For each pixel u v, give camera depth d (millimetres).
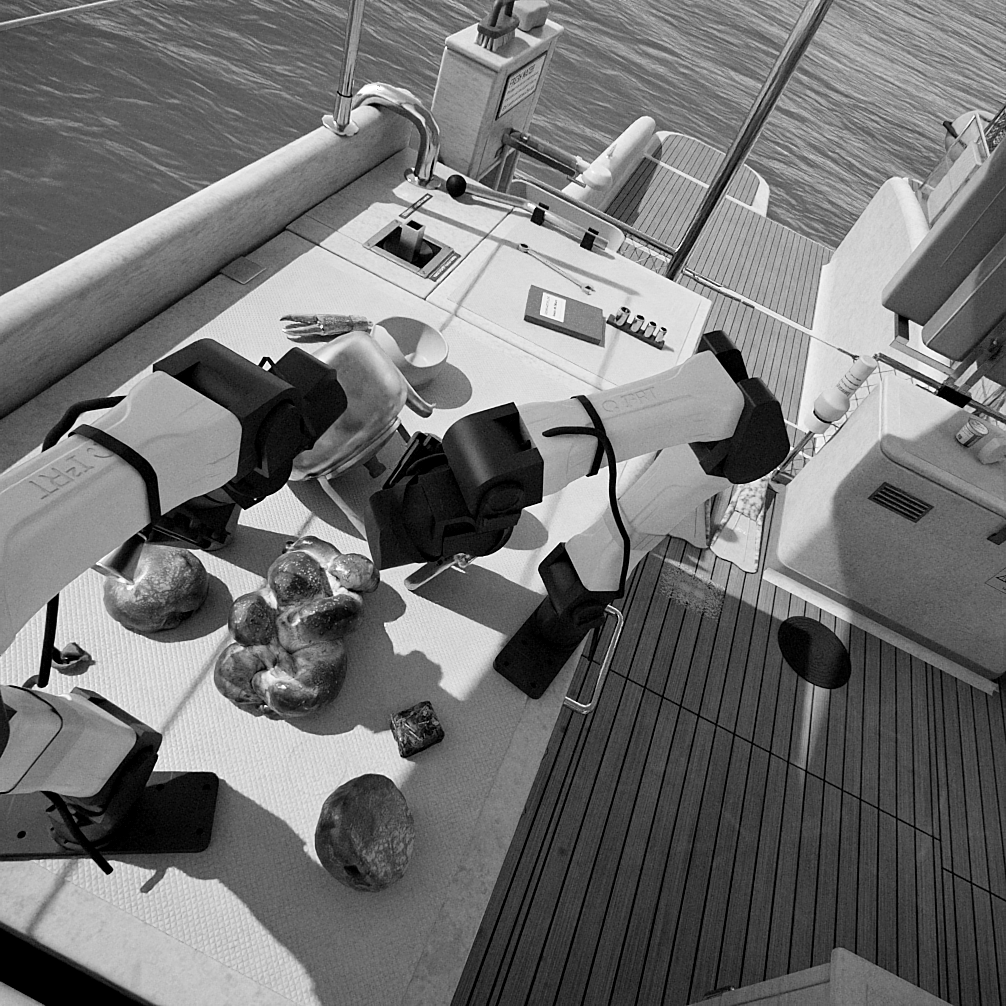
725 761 2018
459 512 612
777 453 680
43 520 358
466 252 1452
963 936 1907
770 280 5744
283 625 776
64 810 586
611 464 599
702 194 6403
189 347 471
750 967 1694
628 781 1892
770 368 4902
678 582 2383
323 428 584
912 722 2315
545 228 1608
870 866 1952
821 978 832
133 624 763
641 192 6039
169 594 765
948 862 2033
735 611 2382
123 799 588
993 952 1904
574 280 1497
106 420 412
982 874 2042
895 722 2294
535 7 1674
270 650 760
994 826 2158
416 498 613
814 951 1763
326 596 821
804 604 2500
